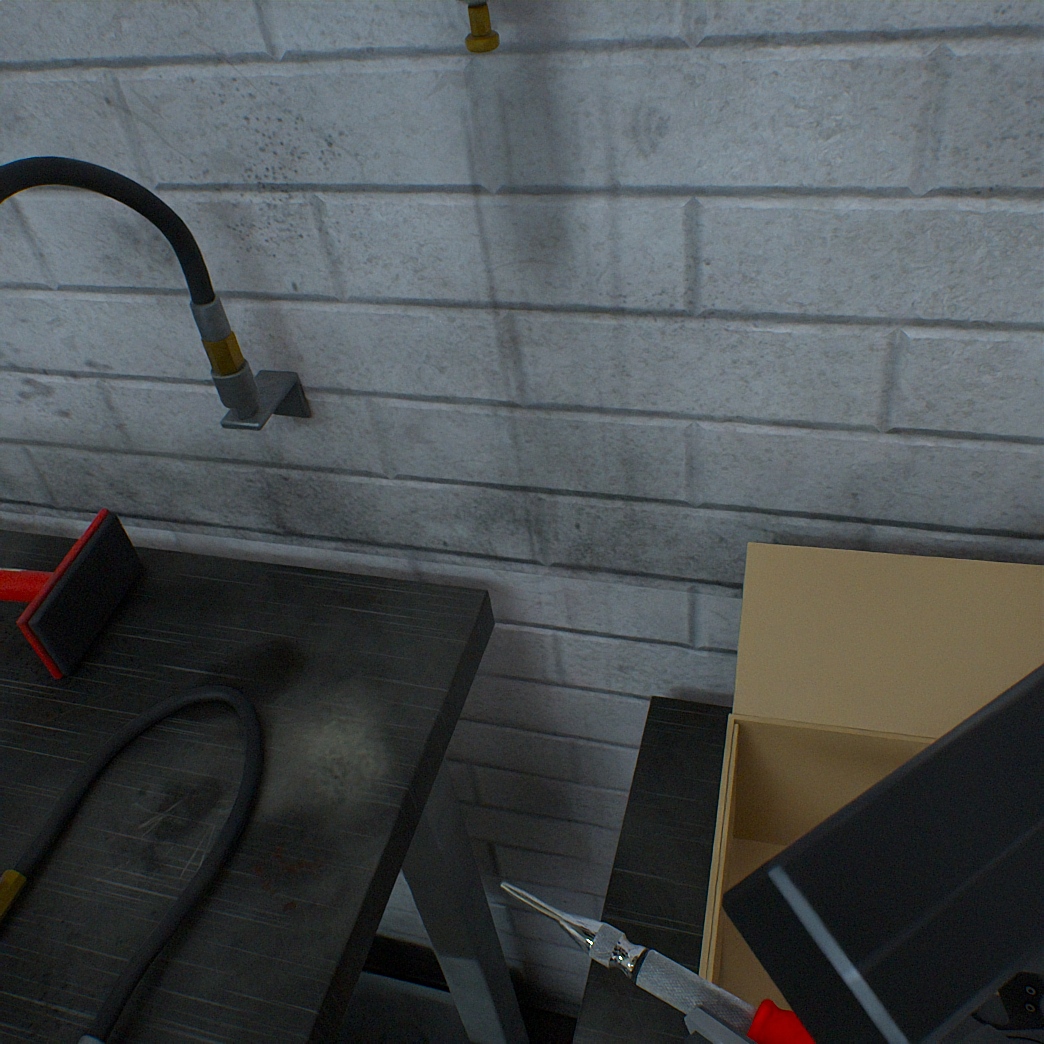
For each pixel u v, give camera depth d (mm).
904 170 498
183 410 763
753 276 559
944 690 581
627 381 632
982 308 535
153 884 613
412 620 747
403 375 679
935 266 527
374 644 734
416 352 662
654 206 547
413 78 535
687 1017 328
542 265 591
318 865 609
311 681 716
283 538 837
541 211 568
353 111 558
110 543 779
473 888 975
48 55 586
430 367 668
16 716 726
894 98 477
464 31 511
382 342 665
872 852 143
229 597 789
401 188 582
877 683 591
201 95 577
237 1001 554
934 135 483
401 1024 1218
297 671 724
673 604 761
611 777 949
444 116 545
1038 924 141
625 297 591
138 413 780
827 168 508
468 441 704
